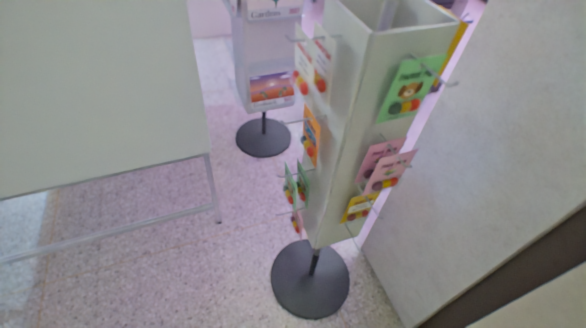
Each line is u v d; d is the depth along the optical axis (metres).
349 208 0.989
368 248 1.846
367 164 0.835
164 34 1.027
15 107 1.031
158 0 0.949
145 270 1.783
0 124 1.054
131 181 2.198
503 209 0.940
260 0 1.553
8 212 1.991
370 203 0.942
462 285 1.173
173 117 1.274
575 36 0.681
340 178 0.915
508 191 0.912
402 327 1.643
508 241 0.947
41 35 0.910
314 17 4.115
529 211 0.865
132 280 1.742
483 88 0.916
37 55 0.943
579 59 0.683
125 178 2.213
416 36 0.619
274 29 1.717
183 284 1.740
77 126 1.156
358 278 1.807
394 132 0.836
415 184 1.307
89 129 1.182
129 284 1.727
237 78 2.149
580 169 0.727
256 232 1.975
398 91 0.661
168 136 1.335
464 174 1.051
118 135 1.245
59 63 0.981
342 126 0.775
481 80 0.917
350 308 1.695
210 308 1.663
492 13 0.843
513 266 0.999
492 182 0.956
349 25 0.647
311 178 1.082
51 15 0.883
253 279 1.776
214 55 3.369
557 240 0.853
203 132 1.386
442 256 1.244
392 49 0.622
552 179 0.790
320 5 4.385
